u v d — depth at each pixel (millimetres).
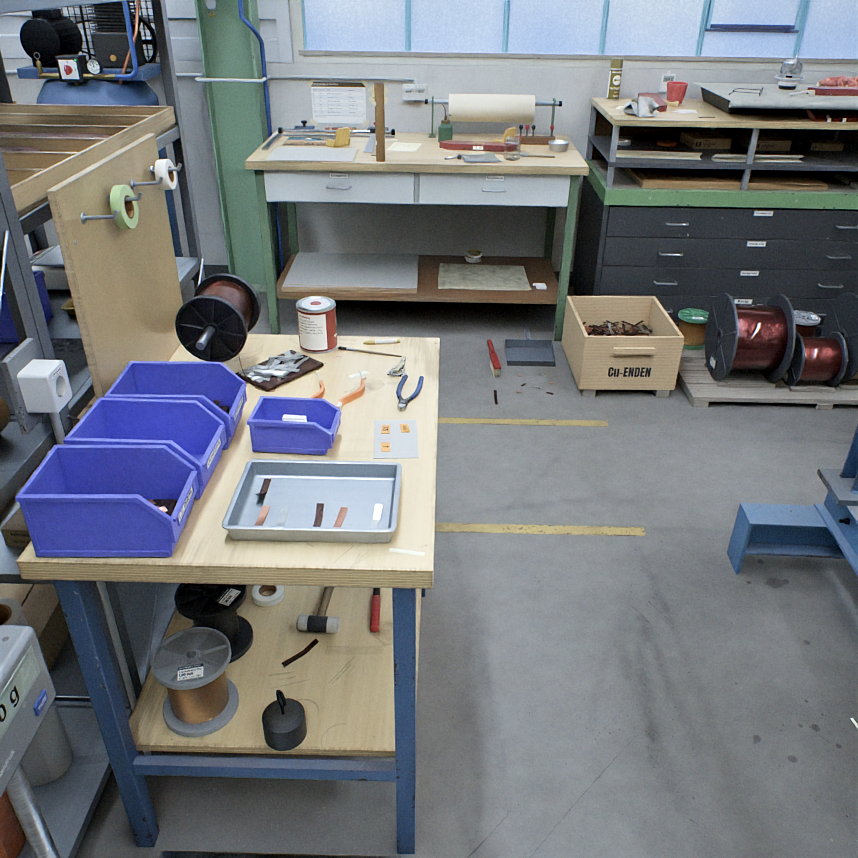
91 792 1709
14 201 1328
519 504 2848
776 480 3003
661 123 3584
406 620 1355
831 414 3456
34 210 1403
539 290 4120
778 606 2408
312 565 1263
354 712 1683
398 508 1398
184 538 1318
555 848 1737
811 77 4161
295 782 1869
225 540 1315
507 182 3664
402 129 4339
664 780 1886
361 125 4332
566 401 3529
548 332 4194
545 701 2085
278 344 1994
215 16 3842
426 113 4293
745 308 3462
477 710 2057
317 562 1269
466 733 1995
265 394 1762
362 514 1375
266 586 1998
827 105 3513
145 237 1737
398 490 1386
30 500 1204
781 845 1750
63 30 3703
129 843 1735
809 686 2140
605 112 3791
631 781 1883
